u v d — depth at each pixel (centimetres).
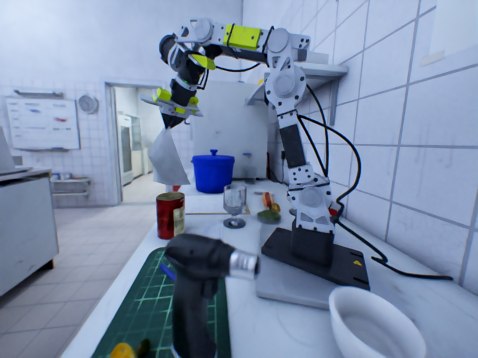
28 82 263.9
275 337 24.1
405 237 43.7
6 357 93.0
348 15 62.2
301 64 59.6
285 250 39.5
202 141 112.0
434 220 38.0
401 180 44.6
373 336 22.9
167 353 21.8
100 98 280.2
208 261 17.3
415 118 41.5
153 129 632.4
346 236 50.8
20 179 143.4
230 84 109.7
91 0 261.9
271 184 111.7
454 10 34.8
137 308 27.5
